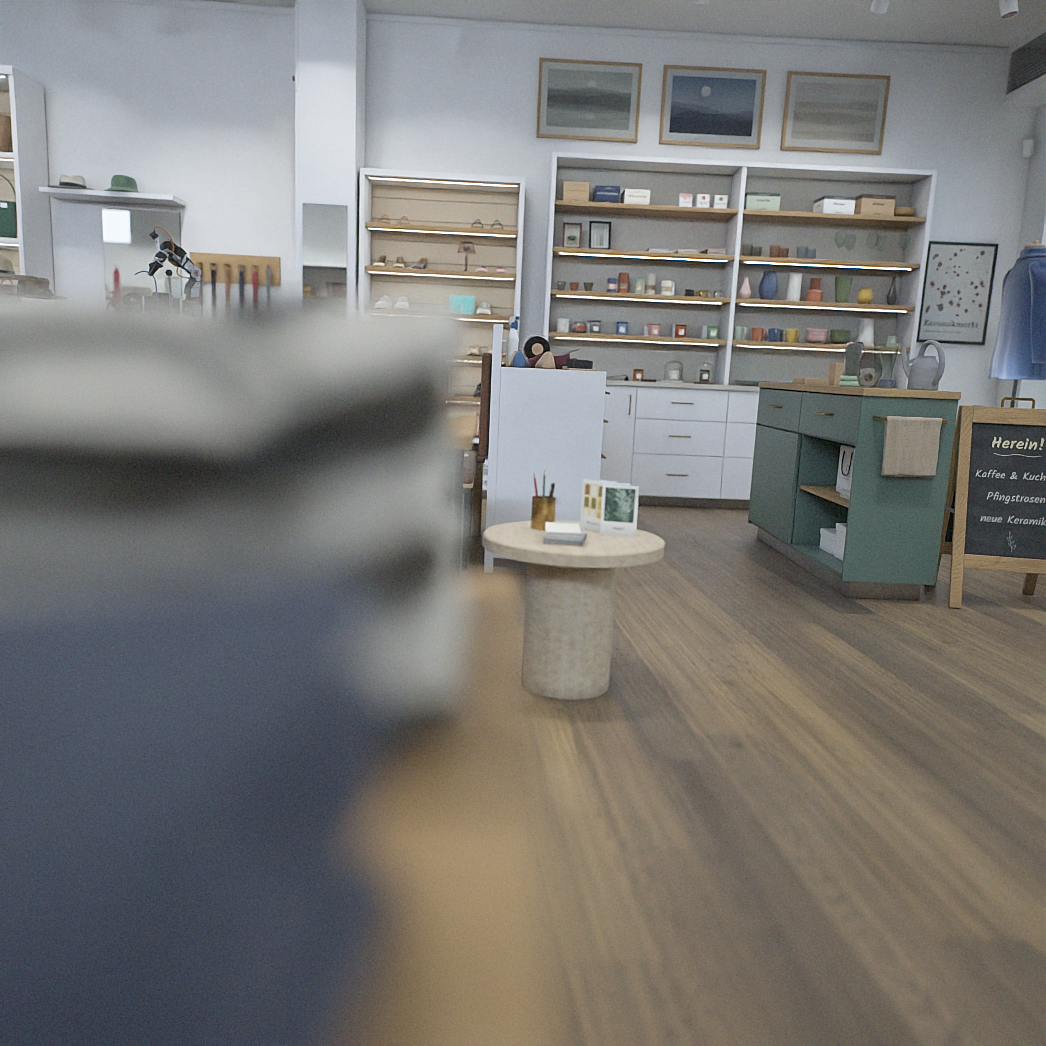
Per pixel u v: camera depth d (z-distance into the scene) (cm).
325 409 40.0
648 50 632.6
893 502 391.2
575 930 155.2
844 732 247.9
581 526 262.3
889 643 334.5
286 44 625.5
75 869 10.3
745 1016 136.7
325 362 35.1
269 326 36.4
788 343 640.5
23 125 600.1
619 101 635.6
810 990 143.2
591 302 659.1
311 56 585.5
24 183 603.2
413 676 37.6
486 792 36.2
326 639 19.7
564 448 408.4
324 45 584.6
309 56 585.5
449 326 37.0
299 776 19.0
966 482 393.2
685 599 385.3
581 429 407.1
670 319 662.8
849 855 184.0
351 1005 21.8
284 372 34.8
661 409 636.2
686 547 501.0
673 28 626.8
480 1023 23.6
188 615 22.5
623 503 270.1
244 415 33.4
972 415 394.5
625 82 633.6
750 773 219.4
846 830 194.1
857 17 596.5
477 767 38.4
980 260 661.1
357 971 22.7
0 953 8.9
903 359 408.0
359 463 39.4
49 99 627.5
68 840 11.1
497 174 643.5
